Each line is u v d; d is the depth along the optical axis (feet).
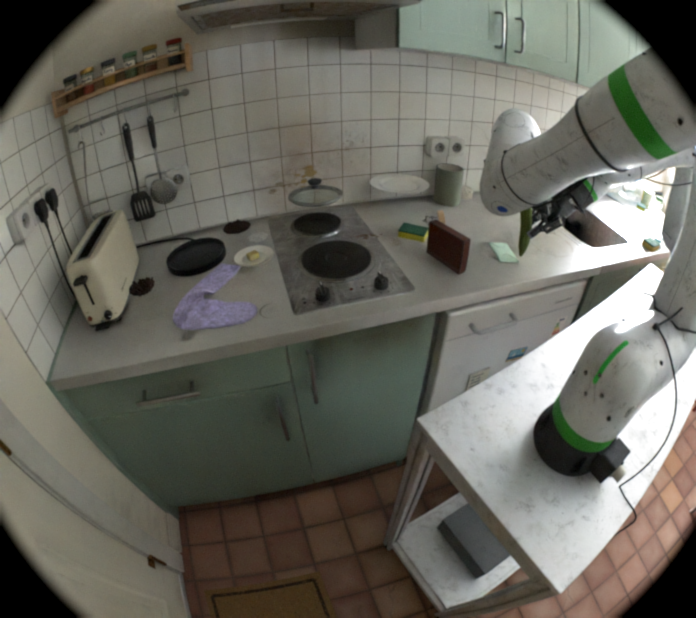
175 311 2.656
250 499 4.355
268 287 2.902
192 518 4.049
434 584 3.046
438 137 3.810
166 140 3.031
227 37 2.567
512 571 3.053
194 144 3.170
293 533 4.007
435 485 4.500
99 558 1.912
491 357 3.507
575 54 2.434
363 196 4.144
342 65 3.078
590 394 1.358
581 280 3.301
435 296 2.786
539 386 2.102
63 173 2.607
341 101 3.343
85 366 2.222
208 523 4.021
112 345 2.399
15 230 1.730
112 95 2.486
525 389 2.093
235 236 3.591
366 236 3.475
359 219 3.768
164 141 3.030
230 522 4.068
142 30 2.177
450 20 2.111
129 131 2.688
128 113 2.686
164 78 2.606
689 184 2.186
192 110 2.934
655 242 3.596
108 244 2.468
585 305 3.675
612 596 2.647
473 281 2.937
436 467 4.713
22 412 1.660
